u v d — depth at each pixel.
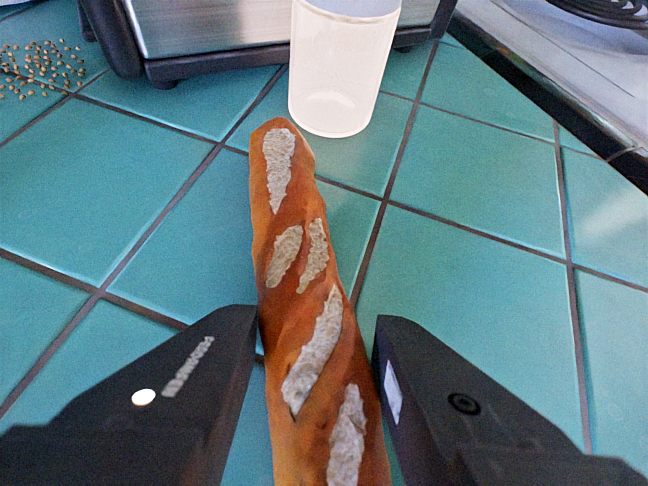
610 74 0.327
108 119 0.212
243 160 0.205
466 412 0.082
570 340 0.161
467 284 0.172
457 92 0.273
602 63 0.338
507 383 0.146
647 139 0.270
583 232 0.201
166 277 0.157
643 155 0.242
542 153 0.241
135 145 0.202
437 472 0.071
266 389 0.120
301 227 0.150
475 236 0.191
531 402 0.143
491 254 0.185
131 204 0.177
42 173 0.182
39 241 0.160
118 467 0.053
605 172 0.236
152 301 0.150
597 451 0.135
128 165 0.192
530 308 0.168
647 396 0.150
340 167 0.210
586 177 0.231
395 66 0.286
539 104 0.277
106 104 0.221
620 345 0.162
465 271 0.177
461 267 0.178
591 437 0.139
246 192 0.191
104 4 0.174
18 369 0.129
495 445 0.073
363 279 0.169
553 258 0.190
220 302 0.153
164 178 0.190
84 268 0.155
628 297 0.179
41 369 0.130
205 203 0.183
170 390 0.080
